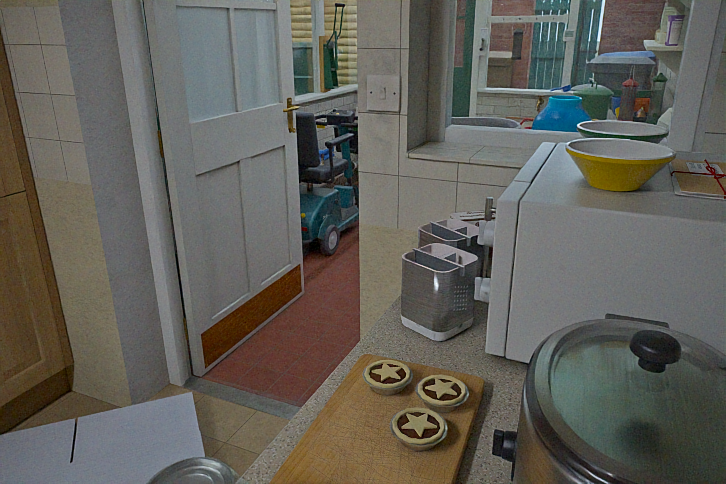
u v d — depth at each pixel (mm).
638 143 860
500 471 659
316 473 633
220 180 2344
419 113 1418
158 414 2011
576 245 756
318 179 3499
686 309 725
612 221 727
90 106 1822
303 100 4234
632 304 751
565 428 476
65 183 1919
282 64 2620
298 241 2990
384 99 1339
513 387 811
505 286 819
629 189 798
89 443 1872
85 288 2062
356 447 672
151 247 2137
